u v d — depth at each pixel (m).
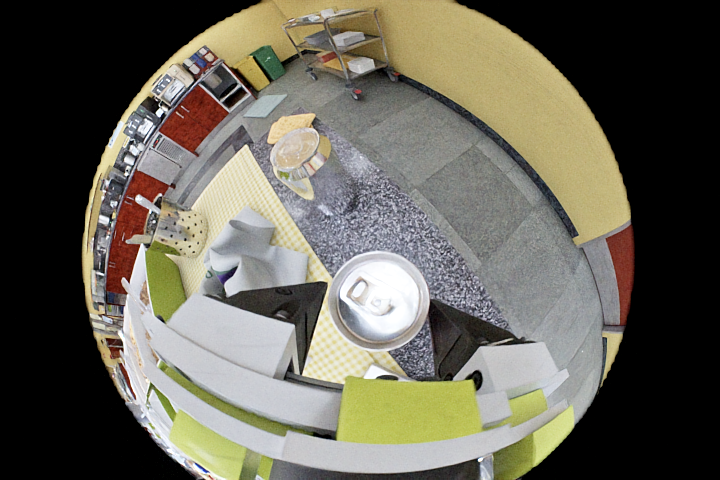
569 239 0.885
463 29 0.393
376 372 0.233
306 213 0.303
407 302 0.109
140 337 0.269
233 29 0.696
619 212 0.261
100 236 1.026
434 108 1.260
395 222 0.272
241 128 1.738
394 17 0.589
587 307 0.748
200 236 0.331
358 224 0.283
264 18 0.795
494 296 1.000
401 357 0.243
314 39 0.941
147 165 1.281
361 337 0.111
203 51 0.726
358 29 0.929
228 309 0.057
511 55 0.342
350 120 1.393
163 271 0.294
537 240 0.967
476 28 0.311
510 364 0.050
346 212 0.289
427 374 0.232
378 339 0.109
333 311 0.116
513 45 0.241
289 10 0.760
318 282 0.119
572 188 0.665
